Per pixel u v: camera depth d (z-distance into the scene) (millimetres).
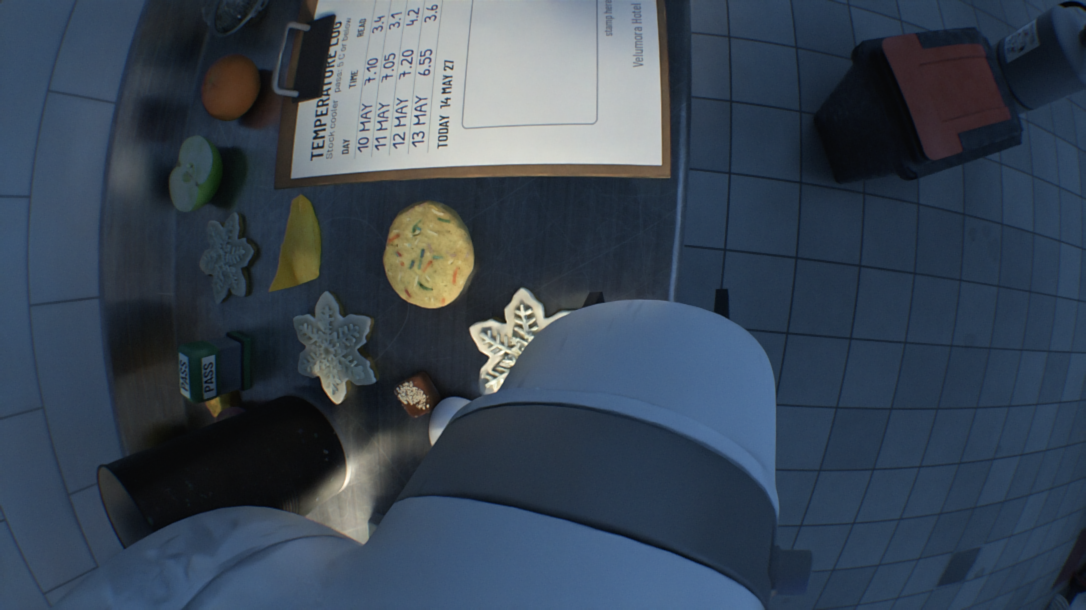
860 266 1040
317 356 331
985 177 904
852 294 1050
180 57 339
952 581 947
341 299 336
